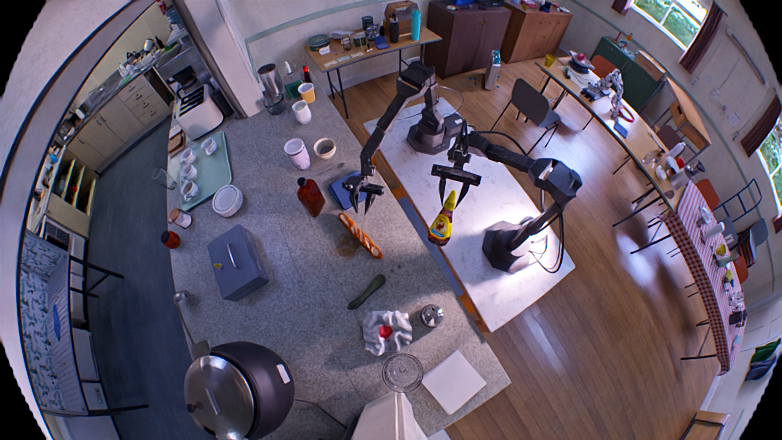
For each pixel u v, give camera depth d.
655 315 1.509
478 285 0.841
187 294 0.789
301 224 0.966
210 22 0.706
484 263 0.874
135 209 2.036
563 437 1.194
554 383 1.394
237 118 1.232
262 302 0.836
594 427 1.183
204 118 1.120
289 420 0.660
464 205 0.972
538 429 1.254
